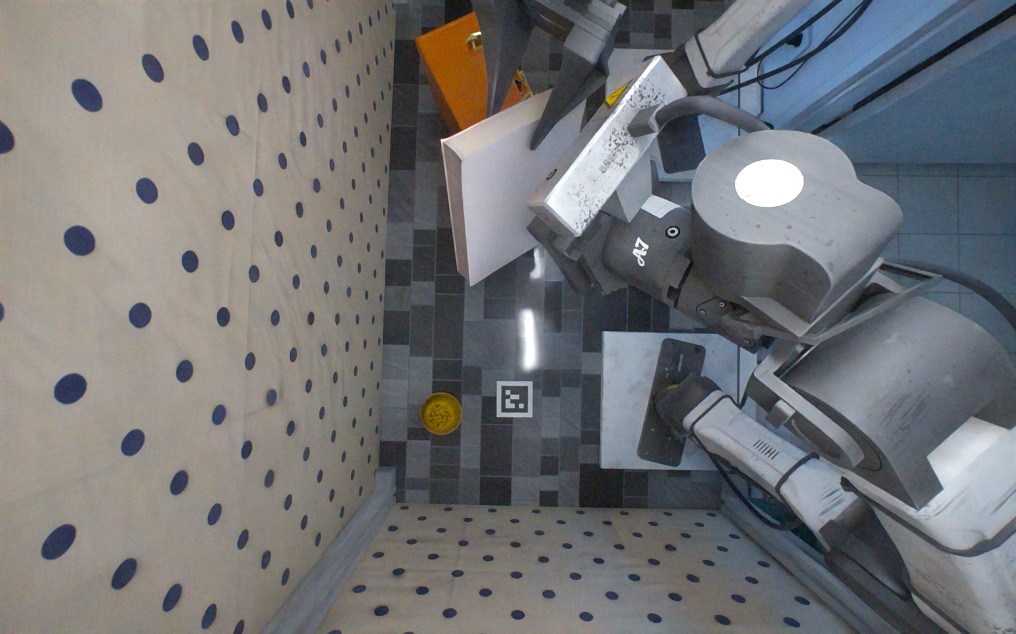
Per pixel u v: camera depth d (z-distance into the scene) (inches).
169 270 10.25
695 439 21.46
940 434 7.08
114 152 8.77
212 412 11.88
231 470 12.77
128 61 9.06
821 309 6.81
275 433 15.21
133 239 9.25
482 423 28.16
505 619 17.14
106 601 8.89
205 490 11.67
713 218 6.72
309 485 17.98
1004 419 7.38
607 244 10.65
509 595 18.68
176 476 10.62
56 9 7.67
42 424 7.57
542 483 28.02
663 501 27.98
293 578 16.73
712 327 9.58
